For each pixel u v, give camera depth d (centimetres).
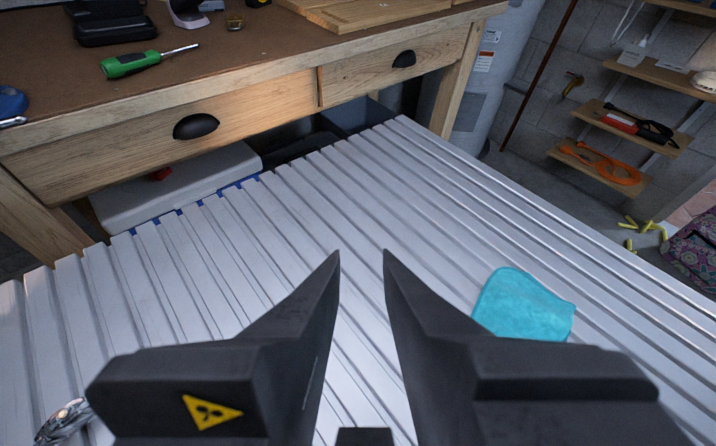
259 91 70.3
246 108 70.8
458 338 6.4
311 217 43.7
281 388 6.2
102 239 129.7
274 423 5.8
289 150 121.3
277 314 8.1
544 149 183.7
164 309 34.9
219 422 5.2
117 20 68.8
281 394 6.2
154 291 35.5
